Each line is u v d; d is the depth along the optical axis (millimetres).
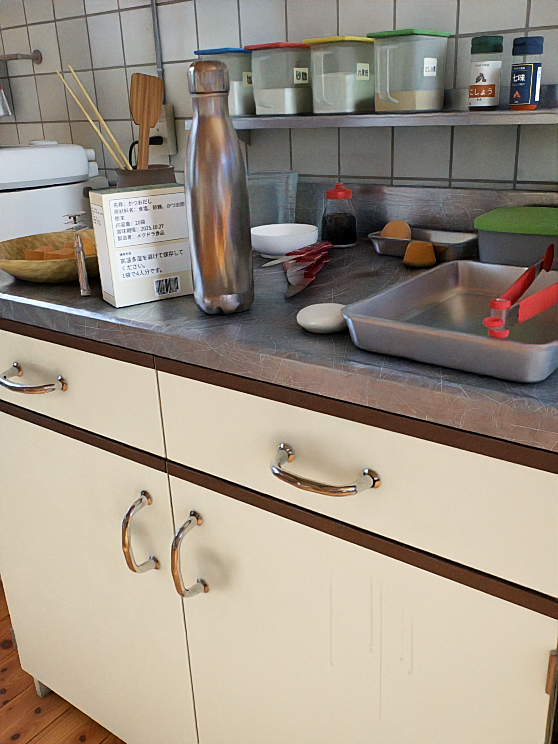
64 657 1140
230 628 839
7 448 1030
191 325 752
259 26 1180
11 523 1101
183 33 1278
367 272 950
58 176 1285
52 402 917
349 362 622
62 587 1066
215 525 793
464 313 744
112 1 1354
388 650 692
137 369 788
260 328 733
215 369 716
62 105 1533
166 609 911
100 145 1502
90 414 873
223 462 751
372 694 726
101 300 866
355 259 1030
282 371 656
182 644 915
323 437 654
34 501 1032
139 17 1327
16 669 1368
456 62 1007
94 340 821
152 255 832
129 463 856
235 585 807
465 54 996
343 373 614
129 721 1075
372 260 1019
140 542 897
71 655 1123
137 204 804
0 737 1220
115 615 996
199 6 1239
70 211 1317
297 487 630
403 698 701
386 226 1051
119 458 865
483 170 1033
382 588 670
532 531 554
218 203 728
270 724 853
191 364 732
